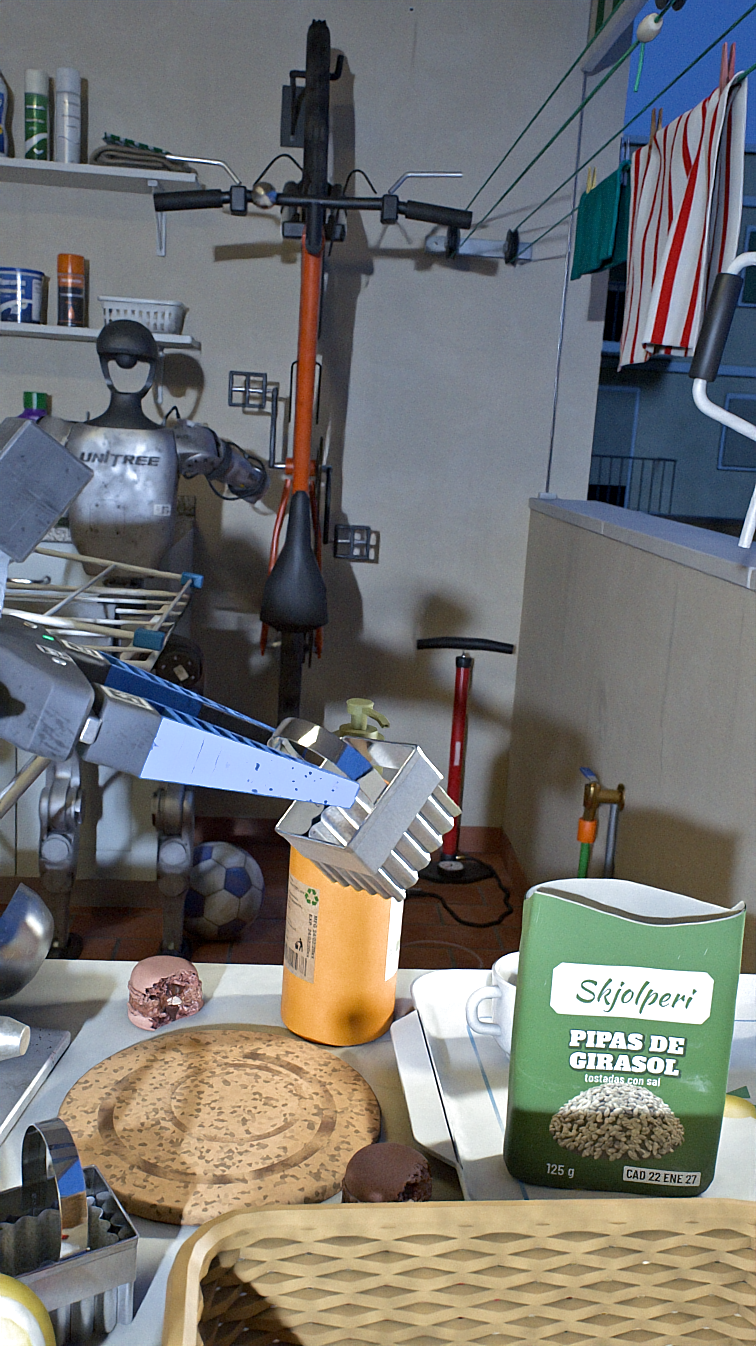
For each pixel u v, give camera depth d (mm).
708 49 1539
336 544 2875
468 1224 474
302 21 2918
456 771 3147
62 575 2609
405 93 2965
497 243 3021
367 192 3005
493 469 3163
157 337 2839
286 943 820
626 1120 657
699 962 636
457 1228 473
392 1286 476
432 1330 479
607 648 2338
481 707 3292
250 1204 626
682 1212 486
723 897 1665
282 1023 835
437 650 3252
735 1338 493
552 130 3005
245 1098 722
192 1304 418
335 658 3238
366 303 3058
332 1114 710
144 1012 812
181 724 463
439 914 2923
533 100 2988
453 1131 682
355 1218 469
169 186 2851
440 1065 780
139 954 2600
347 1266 473
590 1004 642
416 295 3062
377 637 3233
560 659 2743
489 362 3108
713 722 1736
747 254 1091
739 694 1641
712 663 1752
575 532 2656
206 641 3205
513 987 772
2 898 2820
